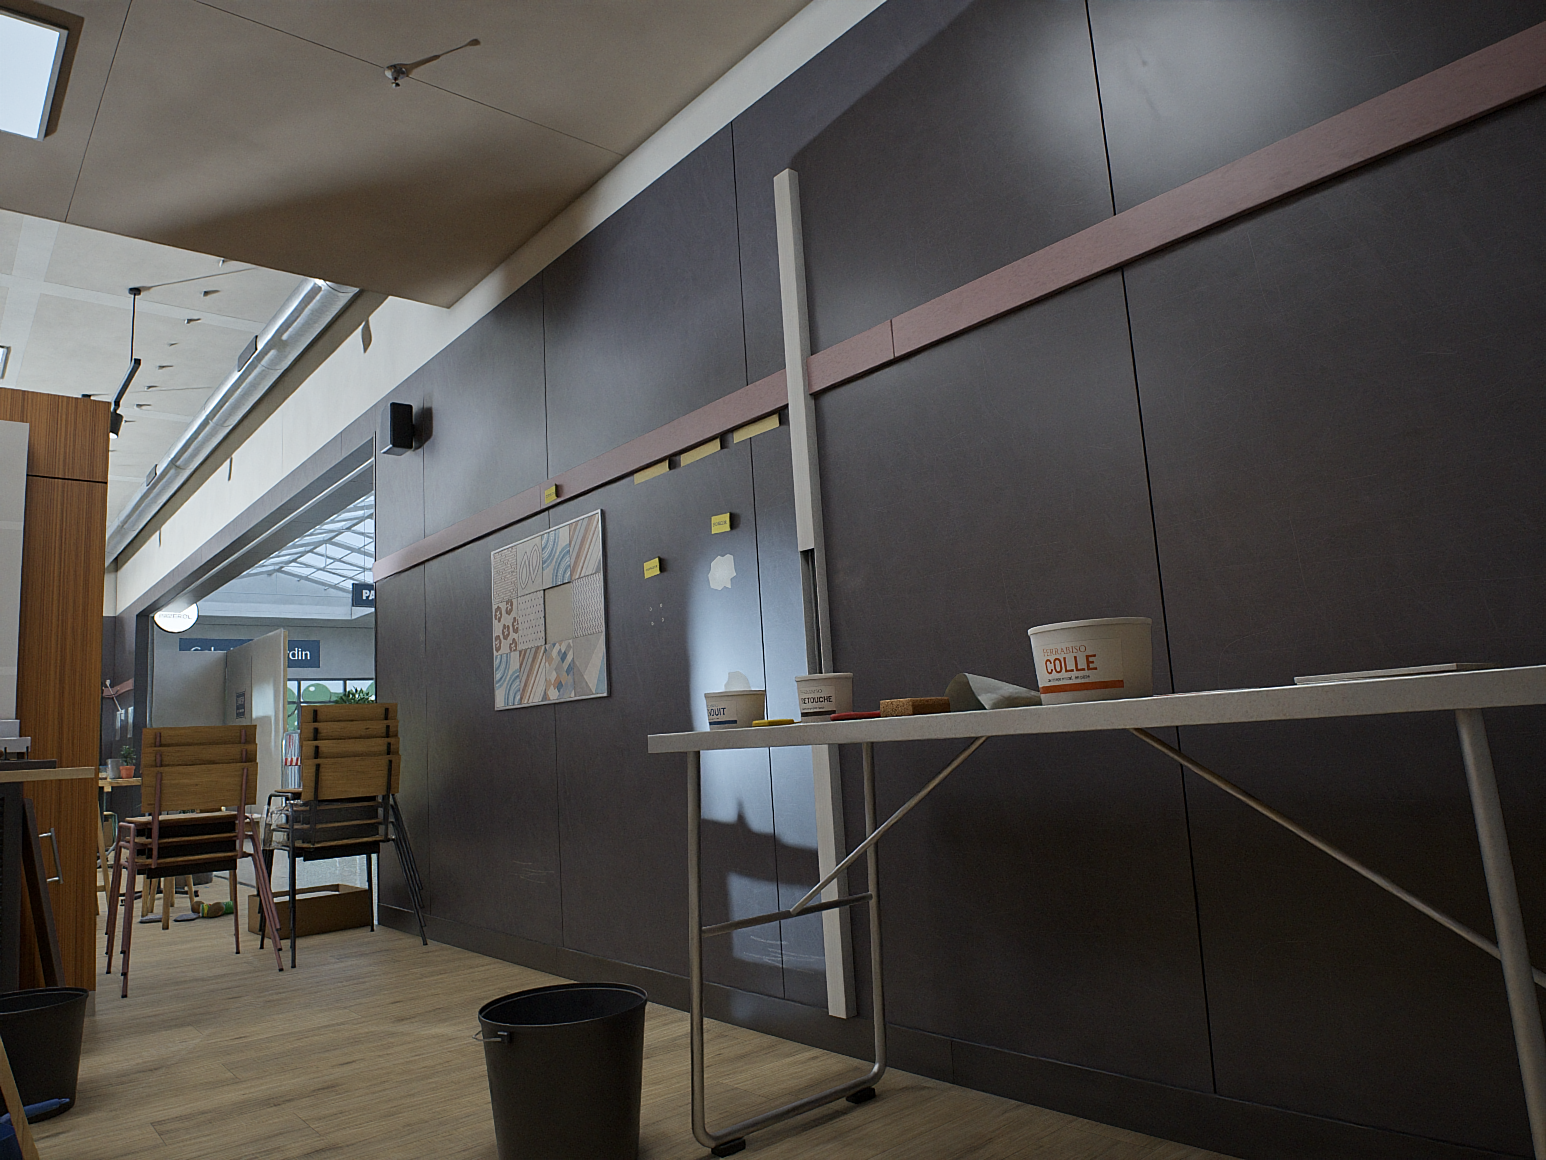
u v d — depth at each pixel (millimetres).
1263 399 1780
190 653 12057
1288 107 1764
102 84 2866
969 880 2216
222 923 5084
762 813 2749
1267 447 1771
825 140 2688
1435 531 1564
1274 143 1764
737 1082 2310
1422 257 1593
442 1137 2065
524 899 3743
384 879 4810
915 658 2365
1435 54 1586
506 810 3883
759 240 2879
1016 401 2184
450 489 4427
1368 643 1631
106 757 11325
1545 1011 1419
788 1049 2534
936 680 2315
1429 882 1544
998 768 2173
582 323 3620
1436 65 1584
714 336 3018
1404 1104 1550
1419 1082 1536
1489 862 961
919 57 2444
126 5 2570
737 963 2799
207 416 6583
